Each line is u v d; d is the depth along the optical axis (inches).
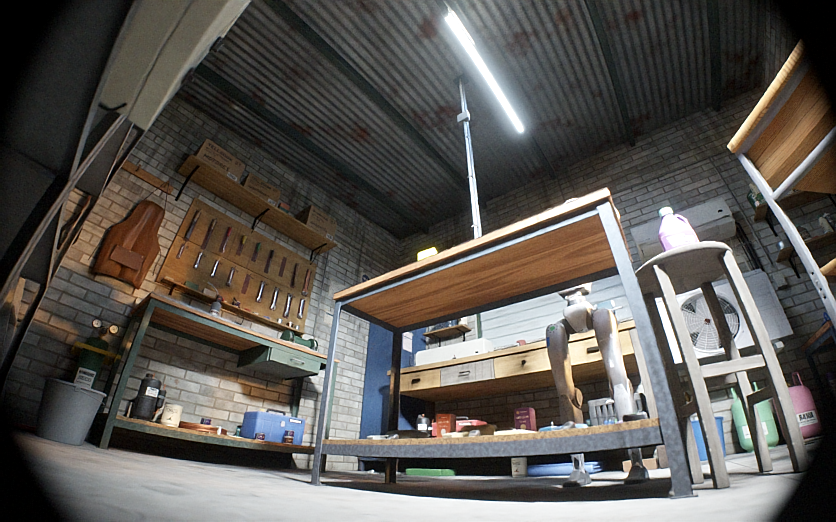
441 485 59.22
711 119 113.40
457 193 165.26
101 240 79.83
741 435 66.78
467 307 68.03
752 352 74.51
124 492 19.03
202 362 93.19
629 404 47.15
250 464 93.71
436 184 158.51
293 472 79.06
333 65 105.53
